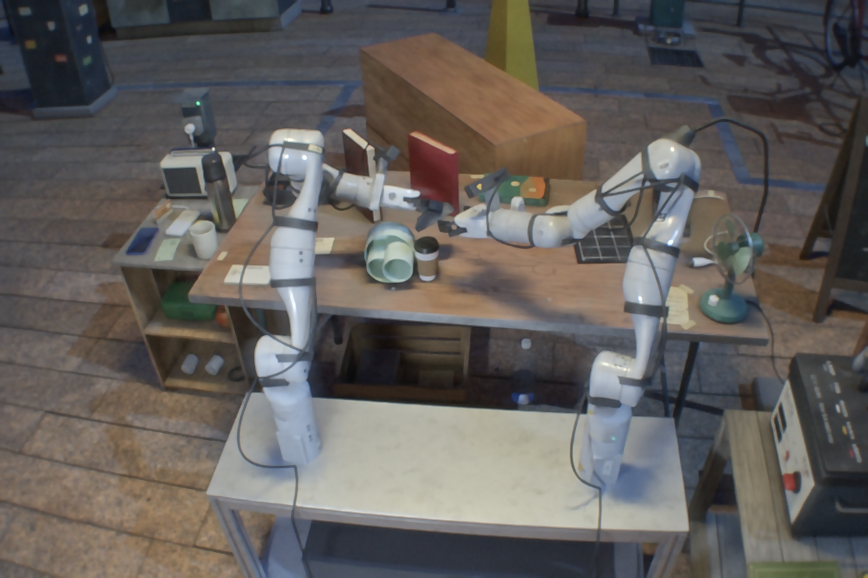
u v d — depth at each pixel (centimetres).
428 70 298.0
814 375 141.2
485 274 189.6
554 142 252.3
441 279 188.7
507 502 149.9
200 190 248.3
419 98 283.9
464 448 162.2
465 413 170.5
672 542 143.9
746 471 151.3
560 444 161.5
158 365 256.1
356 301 183.2
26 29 444.0
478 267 192.1
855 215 254.4
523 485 153.1
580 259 192.5
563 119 255.4
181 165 243.0
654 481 151.5
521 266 191.6
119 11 600.6
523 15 366.8
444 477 156.0
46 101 479.5
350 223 211.8
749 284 181.3
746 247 154.8
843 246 260.8
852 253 260.7
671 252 130.9
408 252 182.7
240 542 165.9
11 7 434.3
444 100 272.2
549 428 165.4
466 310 178.5
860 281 264.1
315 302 144.0
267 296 186.4
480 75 291.2
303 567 188.0
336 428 168.5
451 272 190.9
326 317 232.5
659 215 130.1
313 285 143.6
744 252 158.5
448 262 194.4
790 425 144.7
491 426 166.9
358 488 154.5
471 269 191.5
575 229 154.1
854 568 128.6
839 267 264.6
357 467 159.1
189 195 250.7
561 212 155.7
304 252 141.9
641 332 132.7
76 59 454.3
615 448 144.6
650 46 533.3
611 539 145.7
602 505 147.6
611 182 139.6
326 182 221.5
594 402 137.5
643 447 159.1
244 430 168.8
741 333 166.7
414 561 177.6
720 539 184.6
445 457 160.4
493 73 292.6
